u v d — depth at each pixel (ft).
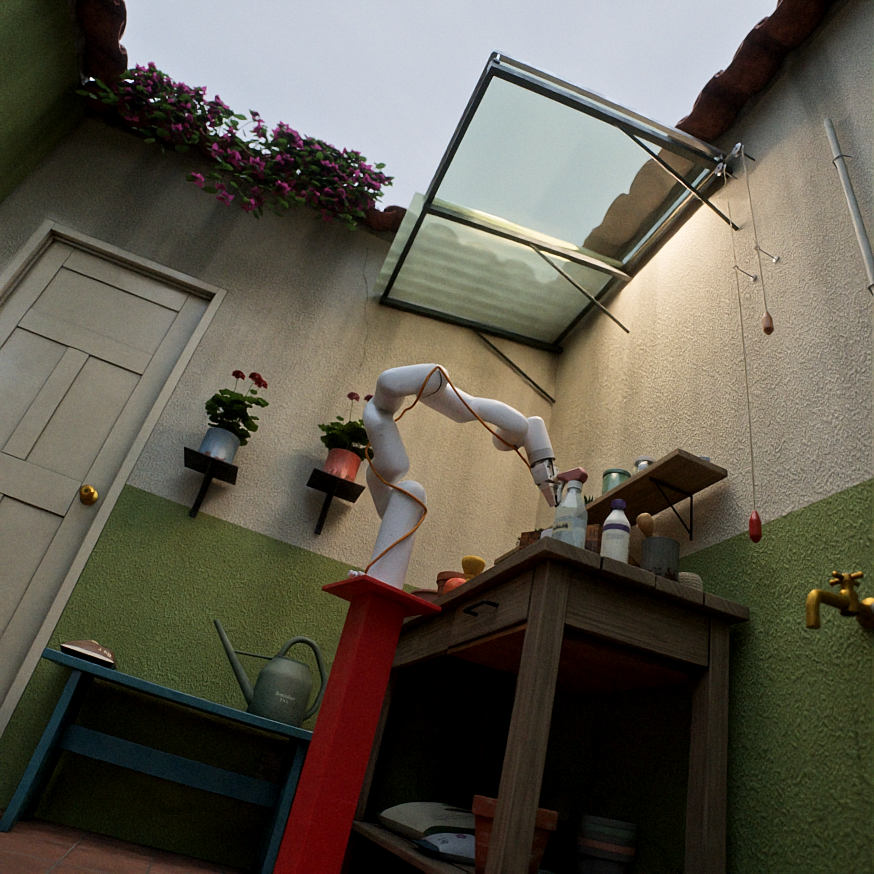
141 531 6.779
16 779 5.354
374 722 4.291
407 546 4.968
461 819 5.150
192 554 6.882
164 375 7.858
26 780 4.721
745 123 6.913
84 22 7.800
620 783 4.872
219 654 6.523
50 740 4.913
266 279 8.886
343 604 7.265
